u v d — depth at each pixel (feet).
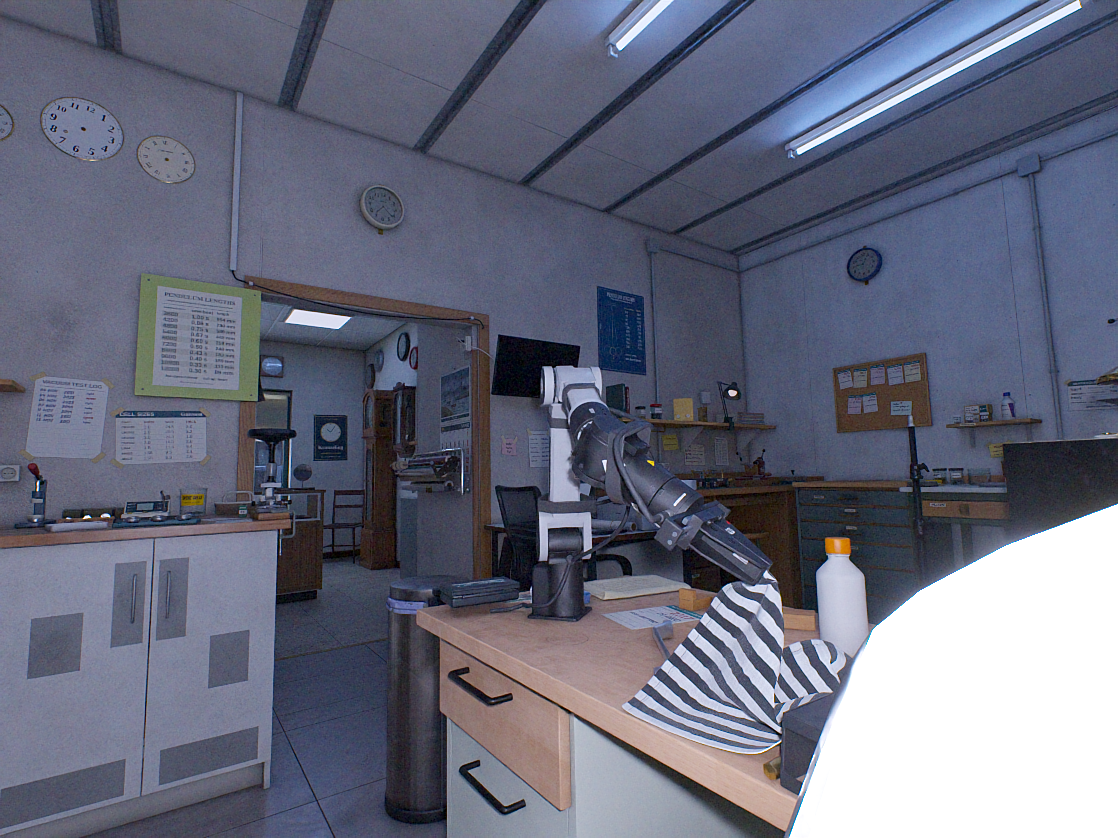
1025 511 3.791
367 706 8.120
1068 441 3.625
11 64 6.888
